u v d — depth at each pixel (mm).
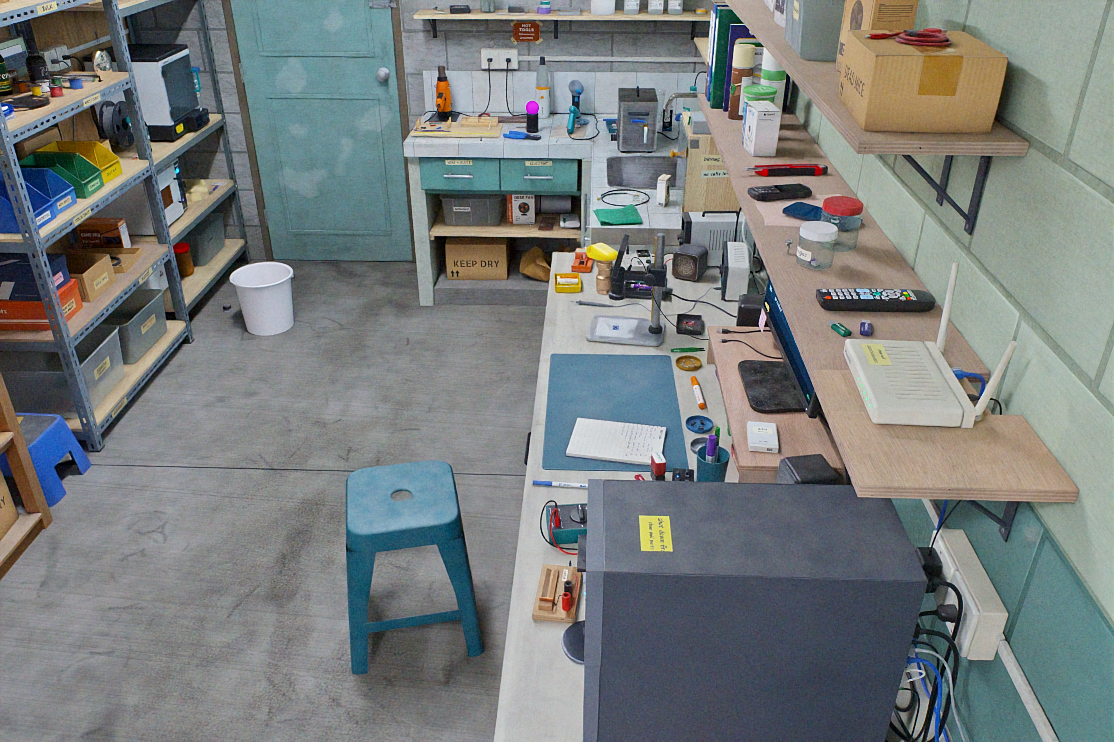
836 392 1216
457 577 2354
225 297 4501
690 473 1923
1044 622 1105
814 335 1361
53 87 3123
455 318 4296
